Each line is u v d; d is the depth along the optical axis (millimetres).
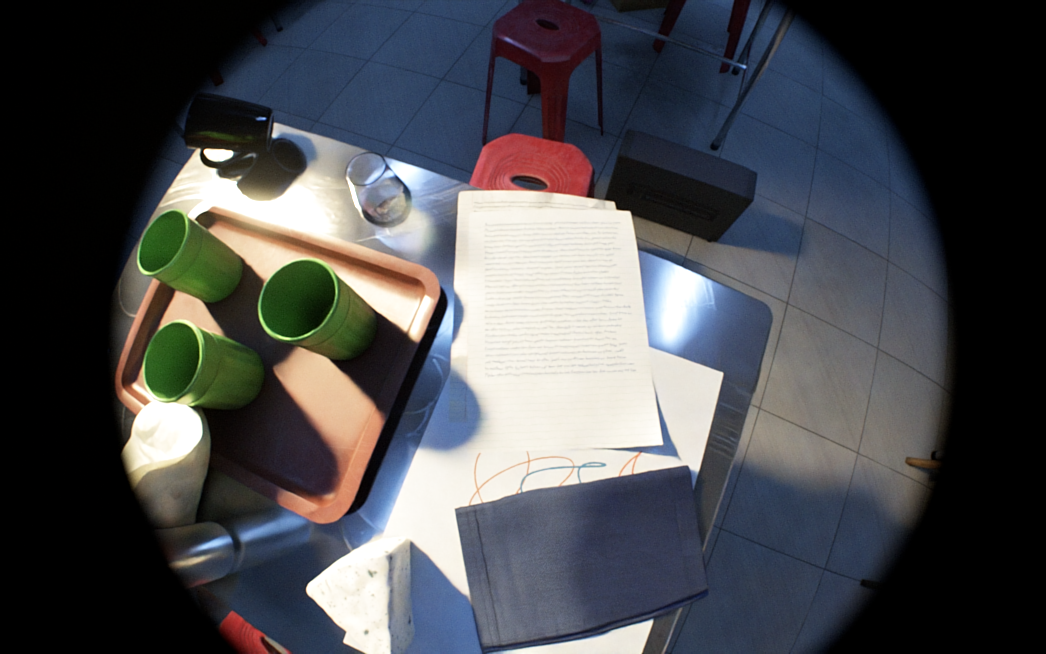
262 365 411
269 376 412
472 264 451
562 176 837
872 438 1127
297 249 450
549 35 958
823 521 1064
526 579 361
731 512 1076
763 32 1615
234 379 361
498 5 1617
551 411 407
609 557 367
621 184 1183
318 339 335
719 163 1064
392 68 1505
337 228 464
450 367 421
